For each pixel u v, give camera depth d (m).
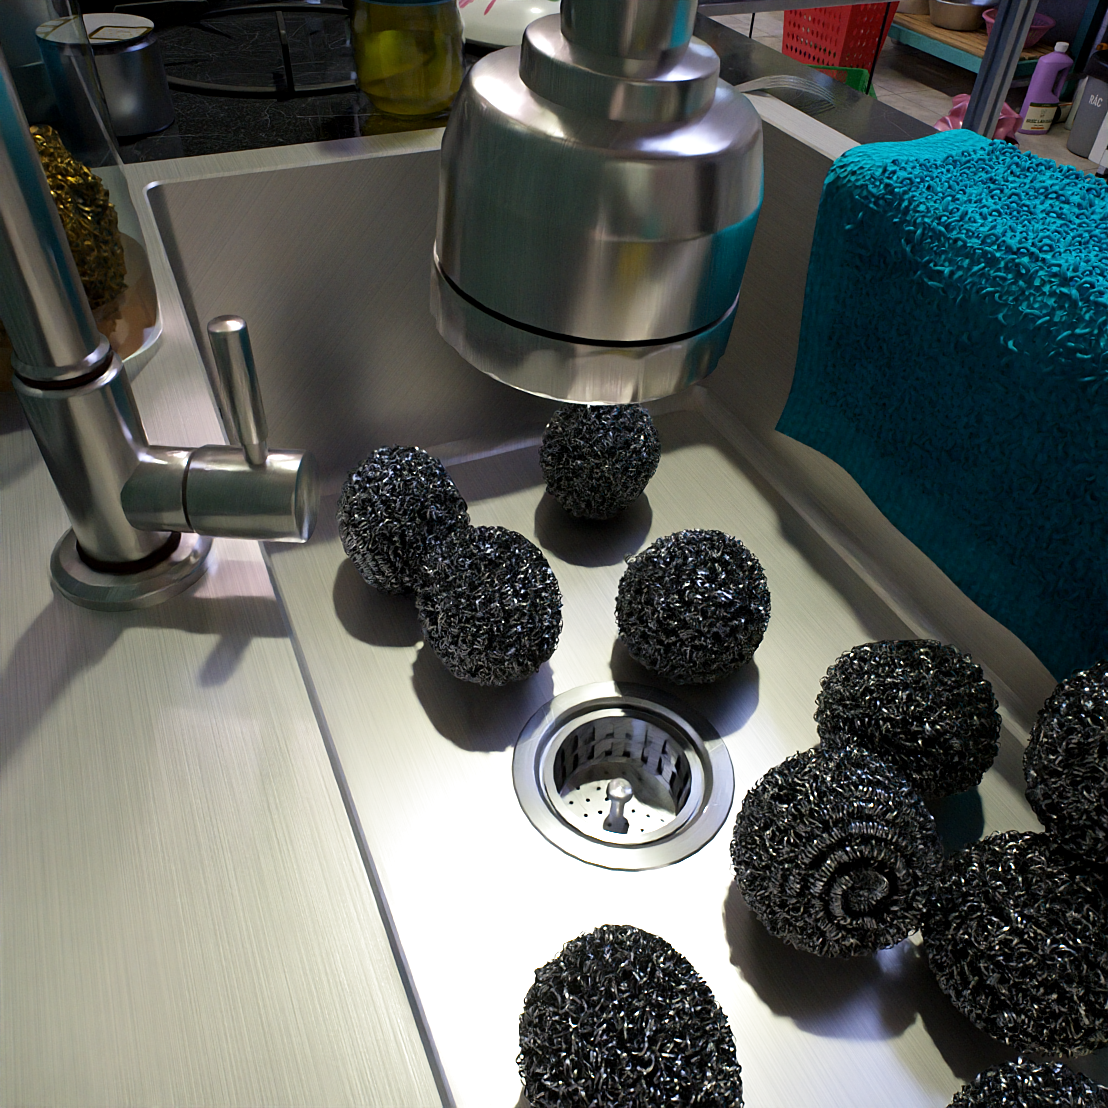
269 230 0.511
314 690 0.504
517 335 0.159
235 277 0.519
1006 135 2.981
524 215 0.146
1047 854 0.373
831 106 0.605
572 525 0.612
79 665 0.243
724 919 0.420
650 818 0.503
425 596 0.493
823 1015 0.391
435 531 0.518
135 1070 0.174
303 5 0.727
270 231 0.511
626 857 0.440
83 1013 0.181
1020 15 1.545
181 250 0.498
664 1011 0.312
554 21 0.153
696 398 0.718
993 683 0.515
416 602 0.504
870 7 3.308
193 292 0.514
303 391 0.581
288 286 0.535
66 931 0.192
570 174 0.141
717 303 0.163
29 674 0.241
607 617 0.554
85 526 0.250
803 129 0.562
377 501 0.511
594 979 0.322
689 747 0.492
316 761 0.224
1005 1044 0.384
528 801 0.460
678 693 0.514
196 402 0.332
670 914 0.421
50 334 0.214
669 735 0.499
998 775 0.480
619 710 0.509
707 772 0.478
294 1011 0.182
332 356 0.574
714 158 0.144
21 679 0.239
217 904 0.198
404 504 0.514
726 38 0.715
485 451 0.663
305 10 0.728
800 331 0.579
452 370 0.617
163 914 0.196
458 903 0.420
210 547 0.272
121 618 0.256
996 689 0.513
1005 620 0.484
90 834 0.208
